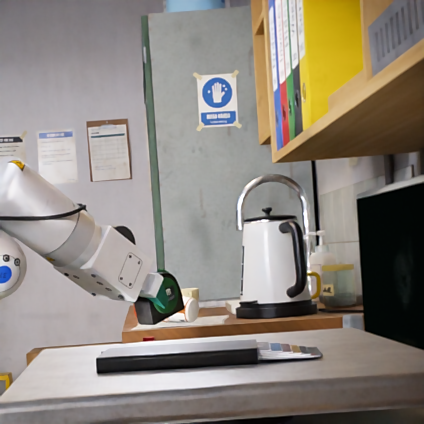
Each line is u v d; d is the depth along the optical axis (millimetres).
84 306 5906
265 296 2287
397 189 1552
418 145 1978
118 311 5907
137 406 528
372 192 1725
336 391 529
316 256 2760
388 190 1610
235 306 2488
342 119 1452
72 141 5880
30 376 635
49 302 5906
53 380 605
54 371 653
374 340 710
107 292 1294
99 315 5908
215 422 630
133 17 5865
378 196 1676
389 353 625
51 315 5908
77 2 5863
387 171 2333
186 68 3315
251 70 3315
